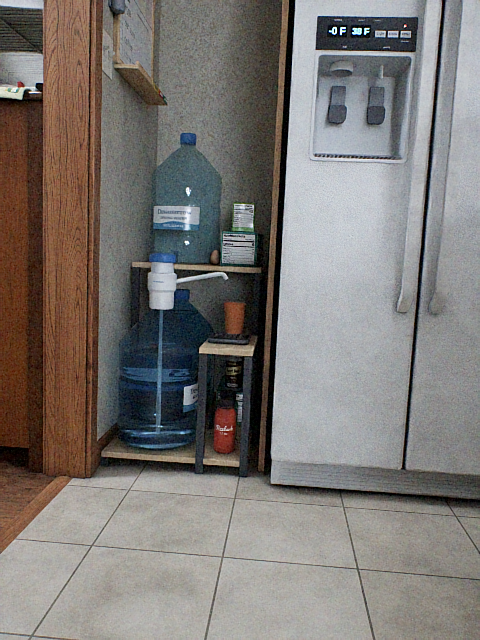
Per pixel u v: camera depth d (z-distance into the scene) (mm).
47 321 1583
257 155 2257
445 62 1404
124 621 1018
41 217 1562
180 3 2209
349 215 1469
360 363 1515
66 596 1083
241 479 1683
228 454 1749
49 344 1591
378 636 1009
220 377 2383
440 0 1389
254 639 986
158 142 2283
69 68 1492
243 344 1739
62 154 1521
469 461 1524
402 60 1432
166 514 1438
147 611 1049
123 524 1375
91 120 1509
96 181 1548
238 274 2323
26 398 1639
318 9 1413
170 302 1786
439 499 1606
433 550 1320
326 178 1463
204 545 1294
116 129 1747
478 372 1492
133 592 1105
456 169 1369
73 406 1608
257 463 1817
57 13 1476
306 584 1159
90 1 1471
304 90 1440
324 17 1411
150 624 1013
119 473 1685
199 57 2229
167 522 1396
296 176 1468
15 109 1538
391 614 1074
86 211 1535
